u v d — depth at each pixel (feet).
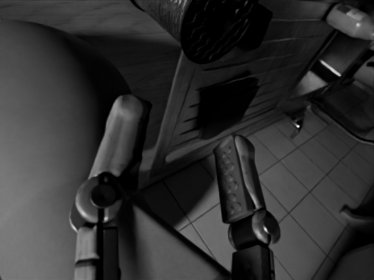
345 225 2.410
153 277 0.326
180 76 1.166
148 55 0.953
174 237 0.365
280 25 1.450
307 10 1.521
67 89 0.408
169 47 0.992
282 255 1.987
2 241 0.347
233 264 0.253
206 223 1.991
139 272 0.327
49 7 0.617
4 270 0.335
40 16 0.619
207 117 1.718
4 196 0.351
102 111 0.455
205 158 2.491
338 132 3.649
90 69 0.463
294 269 1.932
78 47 0.480
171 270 0.331
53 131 0.381
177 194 2.103
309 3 1.470
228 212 0.278
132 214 0.393
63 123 0.393
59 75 0.407
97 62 0.496
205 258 0.343
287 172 2.704
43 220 0.341
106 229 0.169
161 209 1.962
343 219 2.458
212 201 2.156
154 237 0.366
